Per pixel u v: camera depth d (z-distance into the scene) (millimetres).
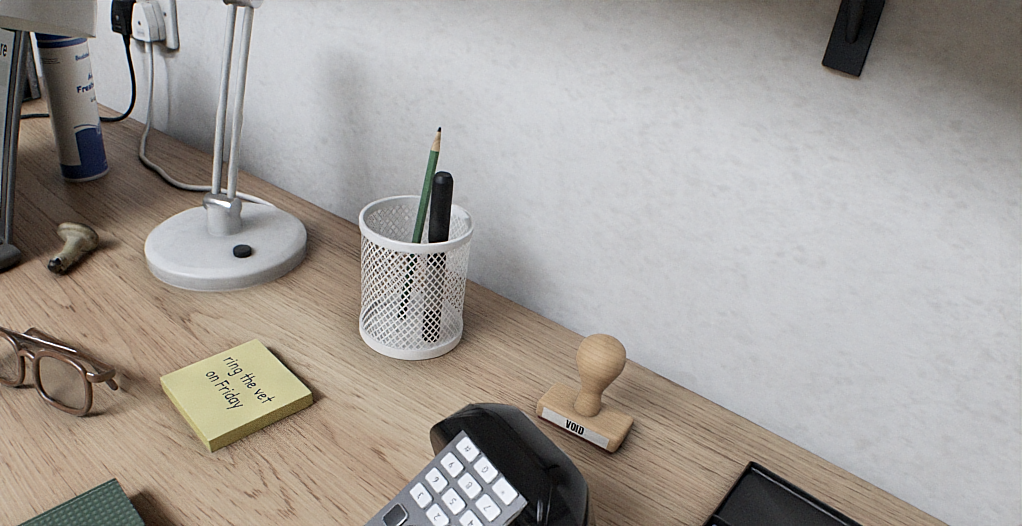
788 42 352
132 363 429
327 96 610
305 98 630
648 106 426
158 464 361
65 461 351
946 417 389
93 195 631
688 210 443
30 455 349
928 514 404
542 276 551
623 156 455
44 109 850
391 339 463
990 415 369
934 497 417
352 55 566
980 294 345
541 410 431
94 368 395
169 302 493
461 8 476
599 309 530
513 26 458
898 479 430
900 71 321
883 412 417
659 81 413
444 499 266
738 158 405
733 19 365
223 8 645
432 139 555
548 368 486
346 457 388
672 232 459
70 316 462
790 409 462
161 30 709
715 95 395
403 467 388
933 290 363
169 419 392
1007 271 330
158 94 805
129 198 633
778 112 375
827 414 445
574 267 526
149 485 348
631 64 419
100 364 385
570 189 495
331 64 587
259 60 647
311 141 654
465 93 512
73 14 280
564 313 555
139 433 378
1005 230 321
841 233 385
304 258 572
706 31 379
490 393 454
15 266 508
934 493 416
